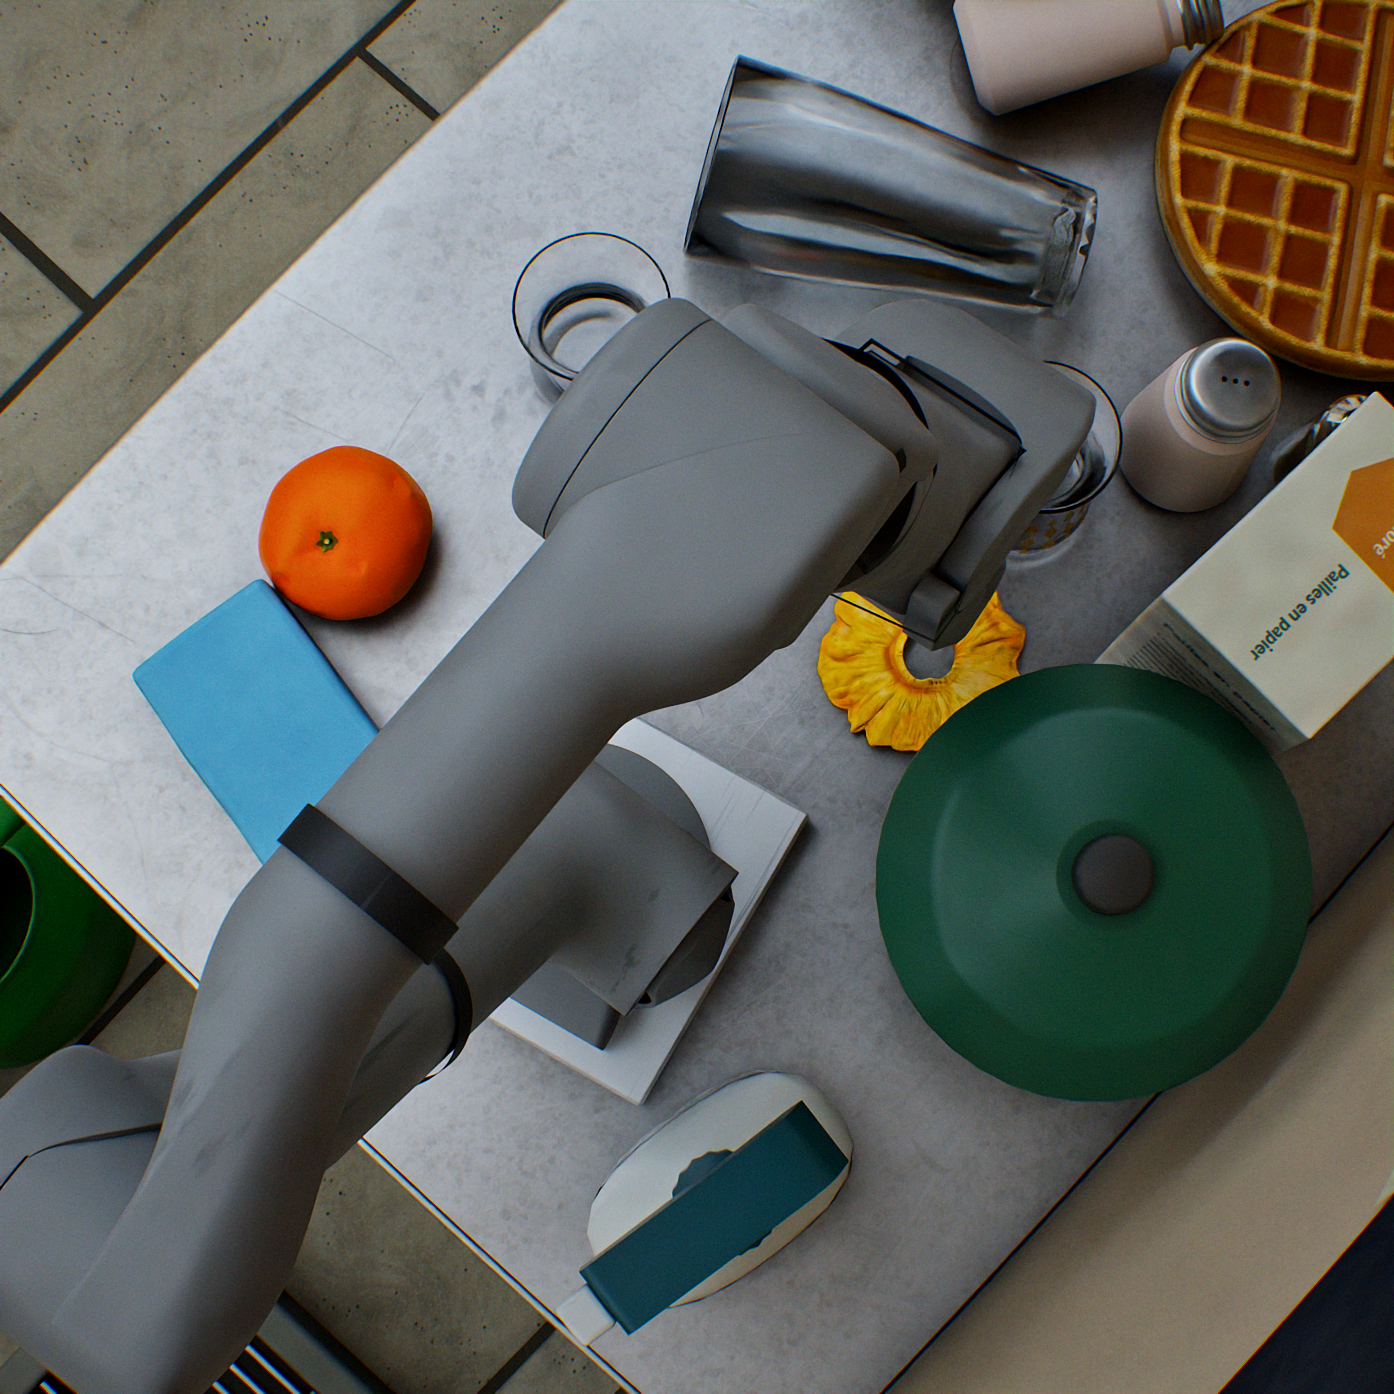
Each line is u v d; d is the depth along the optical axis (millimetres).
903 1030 1010
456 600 1033
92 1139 545
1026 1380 791
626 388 559
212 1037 517
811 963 1013
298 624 996
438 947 538
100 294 1981
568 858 841
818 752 1026
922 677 1031
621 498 557
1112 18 1011
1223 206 1025
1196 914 809
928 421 723
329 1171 1880
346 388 1045
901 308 828
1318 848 1024
